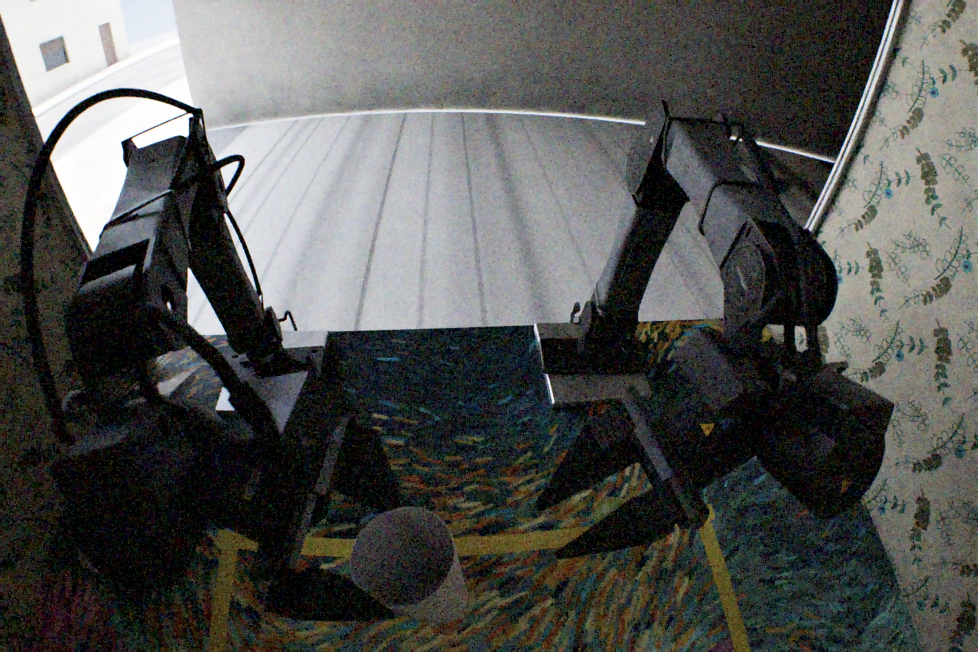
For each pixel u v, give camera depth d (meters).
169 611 0.384
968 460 0.348
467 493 0.571
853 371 0.606
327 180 2.924
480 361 0.746
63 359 0.493
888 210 0.507
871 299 0.563
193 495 0.153
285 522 0.216
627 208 0.489
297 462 0.168
